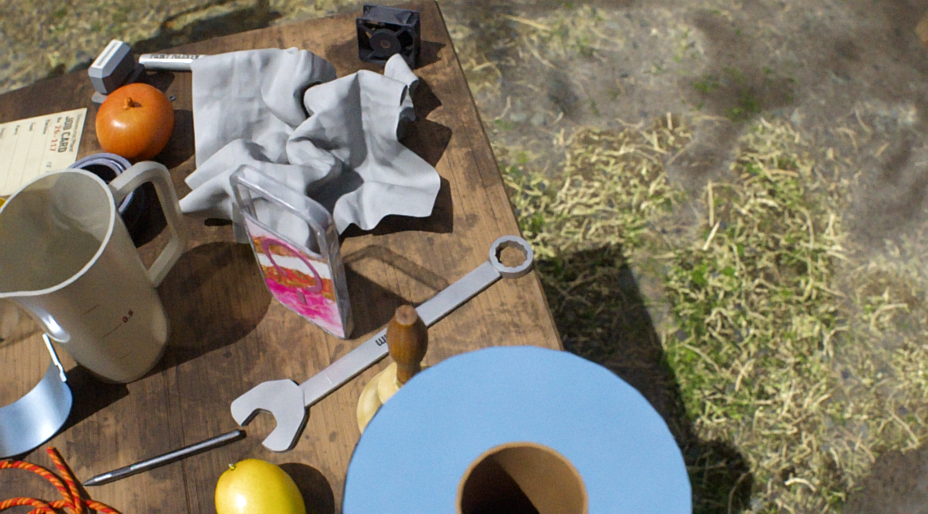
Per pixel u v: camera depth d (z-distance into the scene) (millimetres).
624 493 354
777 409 1476
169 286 626
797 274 1659
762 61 2054
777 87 1997
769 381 1511
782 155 1857
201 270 635
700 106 1929
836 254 1693
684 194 1773
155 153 674
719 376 1517
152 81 760
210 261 641
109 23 2079
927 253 1705
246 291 626
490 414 376
